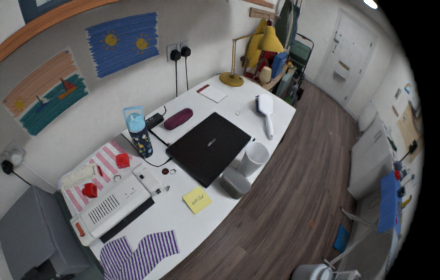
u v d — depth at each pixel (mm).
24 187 441
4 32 122
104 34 396
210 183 547
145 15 442
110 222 420
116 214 433
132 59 549
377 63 761
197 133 664
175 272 911
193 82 941
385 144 560
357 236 655
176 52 642
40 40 246
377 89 1046
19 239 270
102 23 362
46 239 303
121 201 456
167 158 624
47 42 269
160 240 444
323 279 446
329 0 889
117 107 654
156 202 523
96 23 348
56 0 185
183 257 413
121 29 426
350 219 895
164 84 778
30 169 422
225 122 700
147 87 710
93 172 583
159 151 643
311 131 1682
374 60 803
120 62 520
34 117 371
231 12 711
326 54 1821
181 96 847
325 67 2031
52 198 502
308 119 1818
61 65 356
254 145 511
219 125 689
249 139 645
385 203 318
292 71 1781
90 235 385
